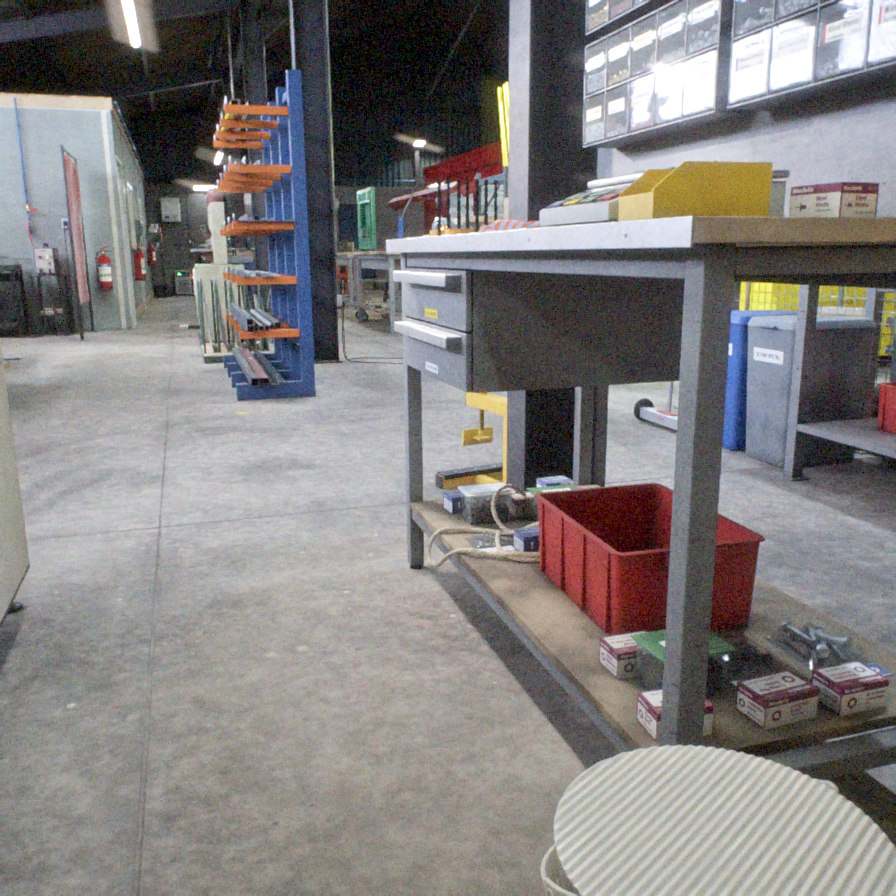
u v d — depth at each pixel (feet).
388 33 63.706
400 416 15.005
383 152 66.522
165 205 60.888
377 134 66.122
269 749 4.928
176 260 62.952
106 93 46.080
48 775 4.700
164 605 6.975
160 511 9.615
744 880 2.380
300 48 20.886
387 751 4.897
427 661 5.974
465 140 68.338
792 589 7.182
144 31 39.032
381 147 66.371
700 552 3.300
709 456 3.214
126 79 48.091
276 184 19.398
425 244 6.044
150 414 15.421
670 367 6.090
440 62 66.238
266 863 4.004
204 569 7.768
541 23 7.640
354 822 4.287
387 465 11.531
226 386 18.643
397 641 6.287
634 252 3.522
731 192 3.530
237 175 17.509
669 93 5.867
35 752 4.920
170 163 62.147
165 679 5.755
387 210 66.832
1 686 5.682
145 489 10.456
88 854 4.076
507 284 5.580
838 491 10.084
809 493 10.013
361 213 34.611
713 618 4.897
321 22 20.901
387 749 4.917
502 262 4.969
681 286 5.973
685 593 3.325
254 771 4.719
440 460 11.782
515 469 8.536
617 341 5.916
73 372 21.146
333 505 9.714
